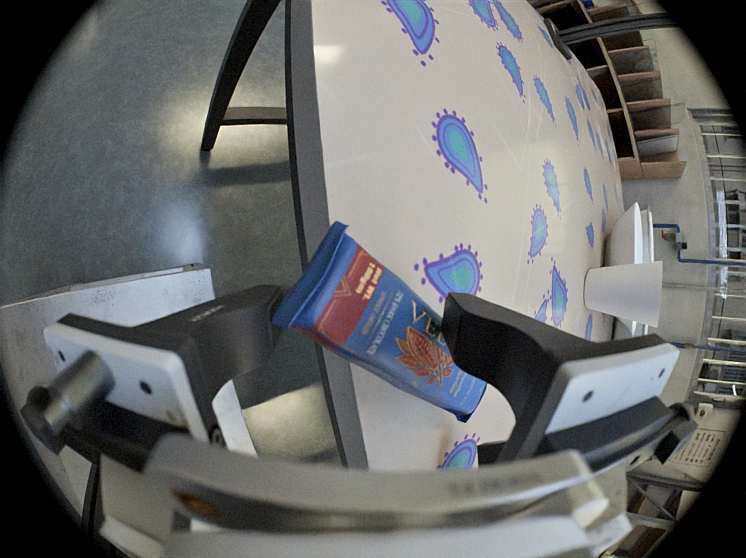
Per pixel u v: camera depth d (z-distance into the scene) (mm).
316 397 956
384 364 102
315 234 124
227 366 83
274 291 103
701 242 885
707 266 861
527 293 207
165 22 527
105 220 551
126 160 569
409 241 135
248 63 739
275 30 768
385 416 133
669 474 895
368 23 115
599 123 440
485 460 131
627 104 838
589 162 340
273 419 865
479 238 166
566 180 264
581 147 316
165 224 663
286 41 146
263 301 92
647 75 691
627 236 331
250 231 812
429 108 140
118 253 583
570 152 280
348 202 116
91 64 405
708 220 841
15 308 157
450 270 152
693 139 785
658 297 216
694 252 935
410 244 136
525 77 216
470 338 94
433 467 158
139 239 620
